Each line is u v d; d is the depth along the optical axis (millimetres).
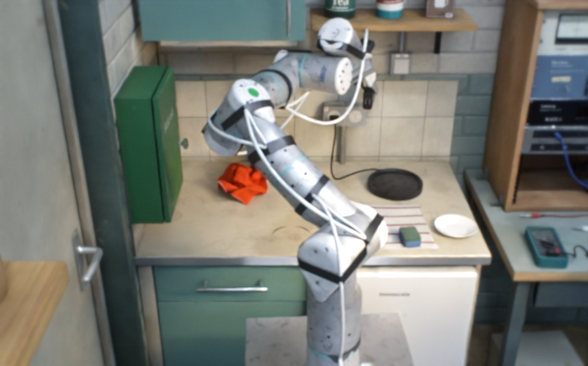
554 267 1904
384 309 2001
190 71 2281
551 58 1957
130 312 1872
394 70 2237
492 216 2159
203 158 2423
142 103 1693
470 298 1985
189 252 1923
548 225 2112
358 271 1954
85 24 1500
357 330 1545
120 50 1781
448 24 2012
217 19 1896
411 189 2216
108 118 1605
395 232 2016
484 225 2572
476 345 2625
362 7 2186
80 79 1559
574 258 1953
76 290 1674
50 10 1455
